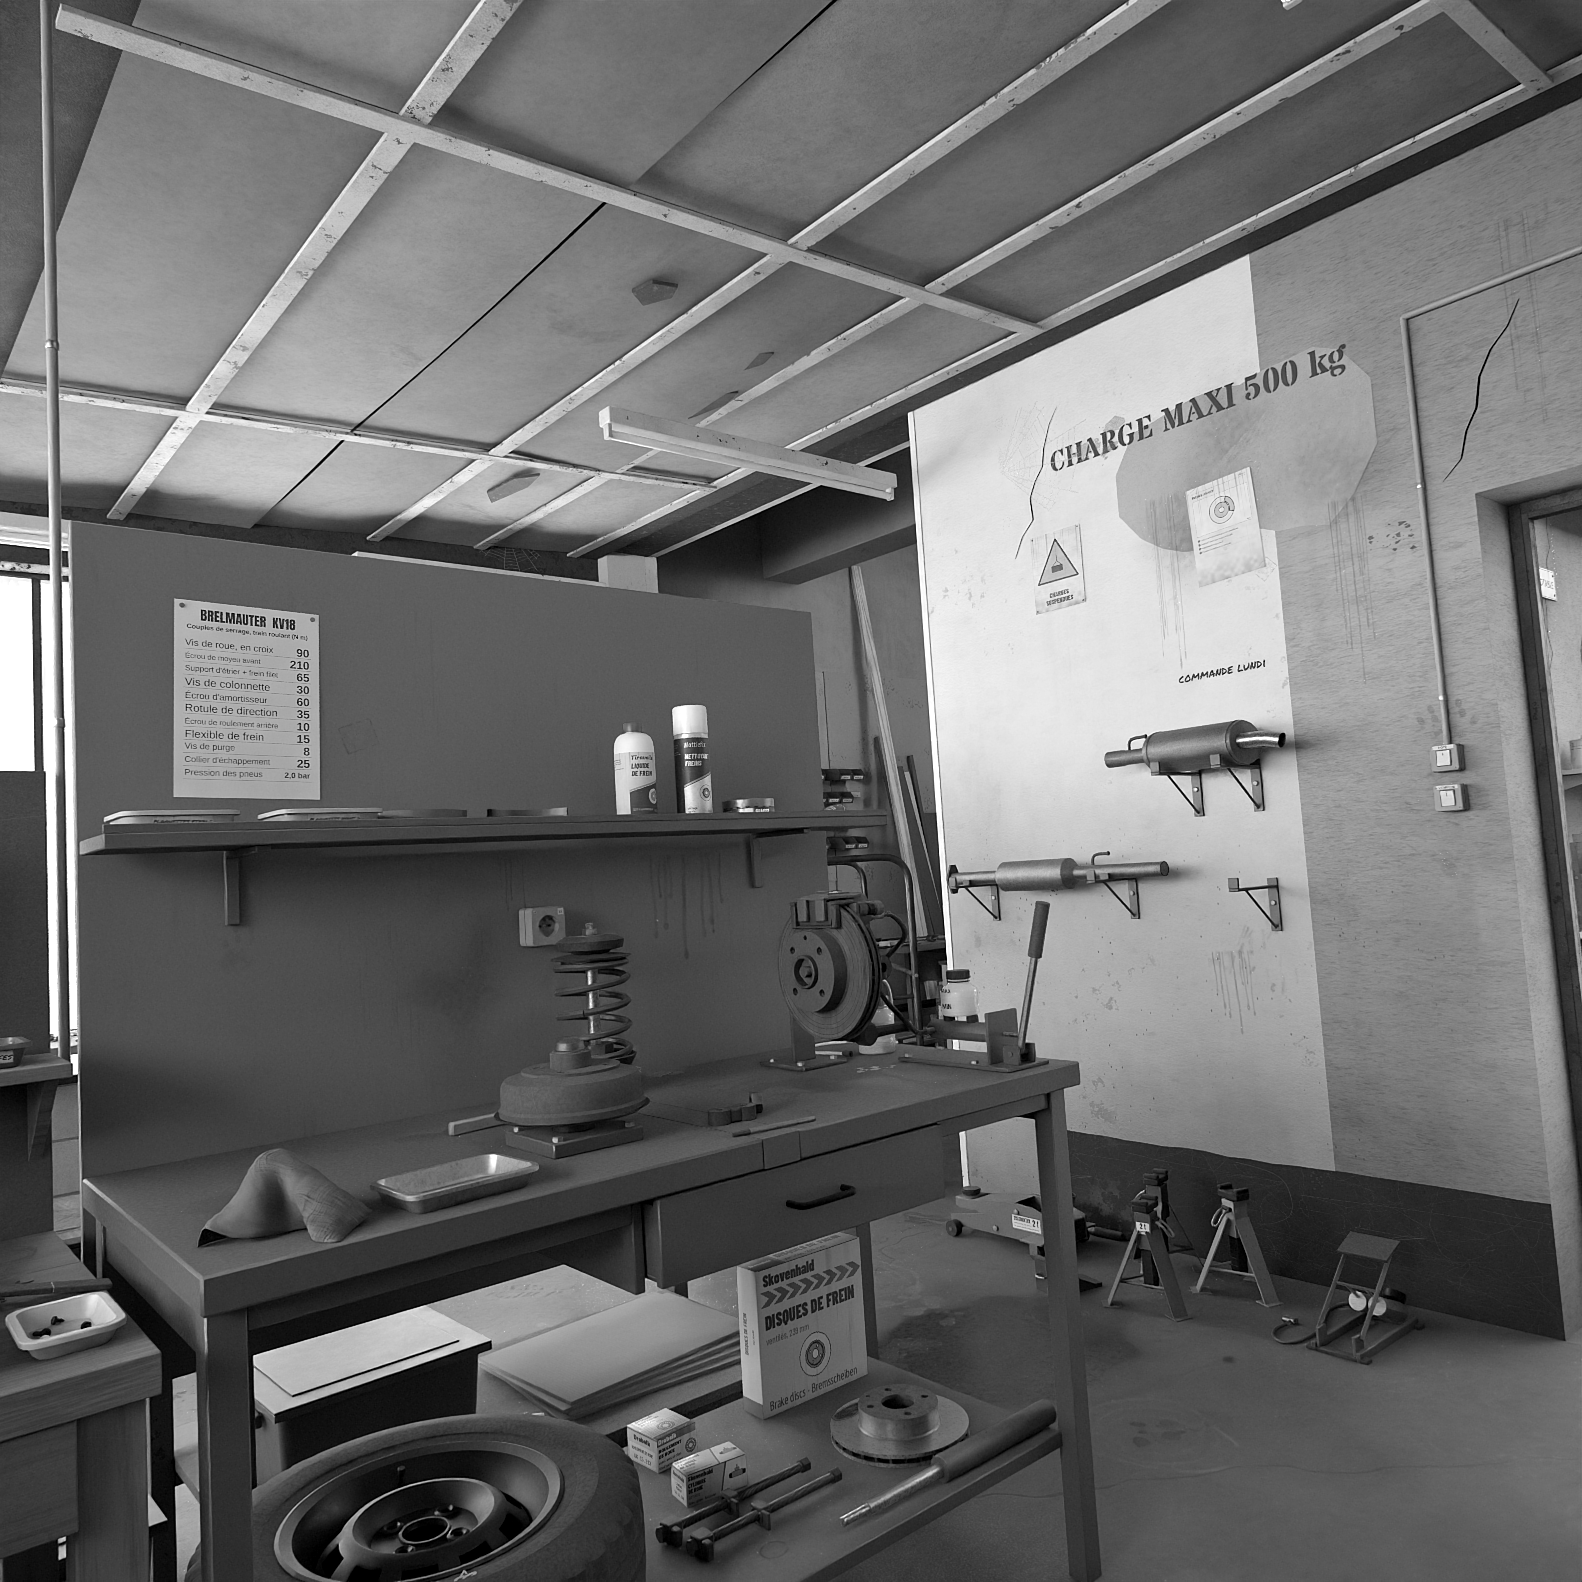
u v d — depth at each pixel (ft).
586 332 11.528
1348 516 10.480
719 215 9.745
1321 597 10.666
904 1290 11.203
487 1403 7.598
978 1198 12.779
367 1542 5.094
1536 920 9.656
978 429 13.751
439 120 8.151
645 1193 4.844
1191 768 11.125
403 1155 5.379
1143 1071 12.076
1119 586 12.290
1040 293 11.701
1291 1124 10.883
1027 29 7.718
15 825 5.292
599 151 8.610
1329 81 8.683
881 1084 6.396
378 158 8.383
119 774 5.576
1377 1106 10.292
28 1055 5.232
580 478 16.088
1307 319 10.762
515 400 13.079
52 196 5.668
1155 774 11.153
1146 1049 12.049
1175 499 11.787
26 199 8.775
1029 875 12.497
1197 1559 6.675
